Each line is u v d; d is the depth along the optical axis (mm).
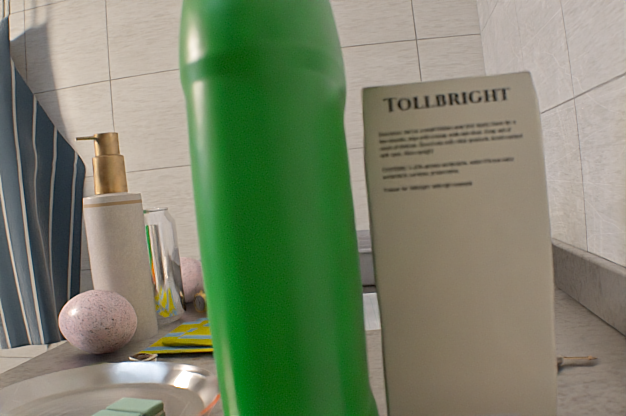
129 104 1109
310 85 194
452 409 229
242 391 200
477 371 225
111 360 462
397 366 233
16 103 1070
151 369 391
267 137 190
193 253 1111
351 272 208
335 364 200
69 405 347
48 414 331
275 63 188
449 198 223
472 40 1015
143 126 1108
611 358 352
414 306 230
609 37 403
